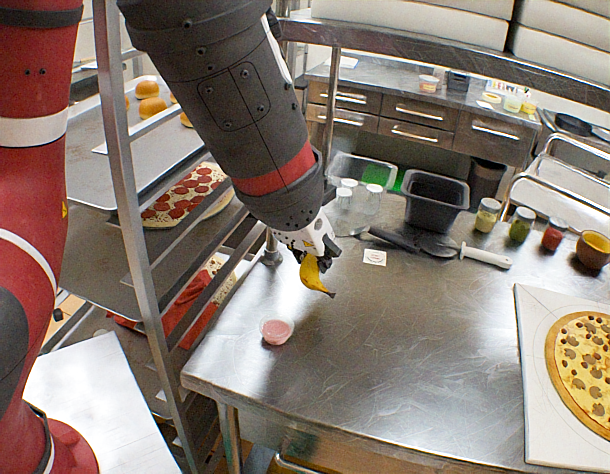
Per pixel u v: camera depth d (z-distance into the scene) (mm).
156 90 1041
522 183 1591
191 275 823
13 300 281
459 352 719
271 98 305
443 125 2223
